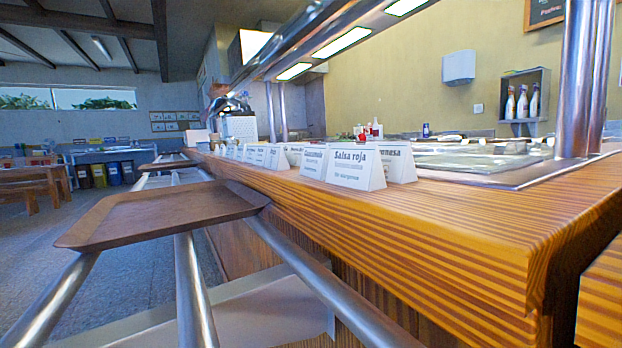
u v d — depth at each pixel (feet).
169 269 6.272
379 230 0.765
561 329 0.590
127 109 21.697
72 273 1.015
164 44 13.963
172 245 7.741
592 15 1.165
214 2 11.804
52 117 19.044
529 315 0.500
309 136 16.383
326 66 14.061
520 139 2.462
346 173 1.076
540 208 0.659
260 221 1.483
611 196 0.745
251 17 13.493
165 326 0.819
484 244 0.502
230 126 6.941
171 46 16.792
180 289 0.861
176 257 1.127
